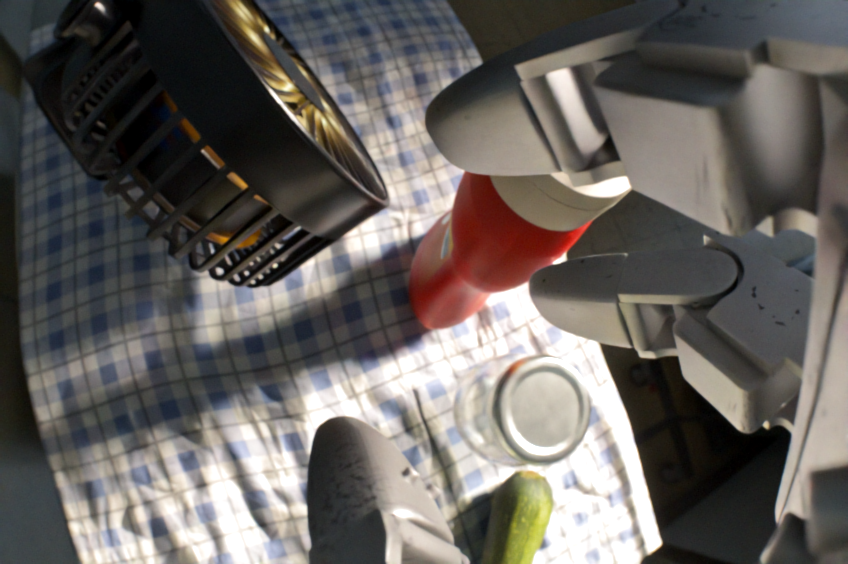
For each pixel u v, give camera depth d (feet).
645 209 5.043
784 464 3.698
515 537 0.803
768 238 5.563
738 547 2.852
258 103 0.437
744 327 0.238
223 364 0.879
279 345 0.915
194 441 0.826
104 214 0.891
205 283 0.911
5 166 1.782
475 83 0.255
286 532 0.820
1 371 1.472
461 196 0.598
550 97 0.225
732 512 3.402
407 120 1.123
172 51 0.408
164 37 0.406
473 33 5.164
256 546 0.799
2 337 1.540
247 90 0.427
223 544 0.784
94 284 0.850
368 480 0.216
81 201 0.884
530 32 5.413
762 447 4.312
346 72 1.123
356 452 0.236
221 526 0.794
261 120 0.447
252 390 0.879
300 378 0.908
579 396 0.766
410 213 1.057
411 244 1.037
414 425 0.935
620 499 0.990
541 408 0.747
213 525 0.790
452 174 1.110
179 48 0.407
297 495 0.845
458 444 0.945
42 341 0.790
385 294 0.994
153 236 0.498
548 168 0.260
